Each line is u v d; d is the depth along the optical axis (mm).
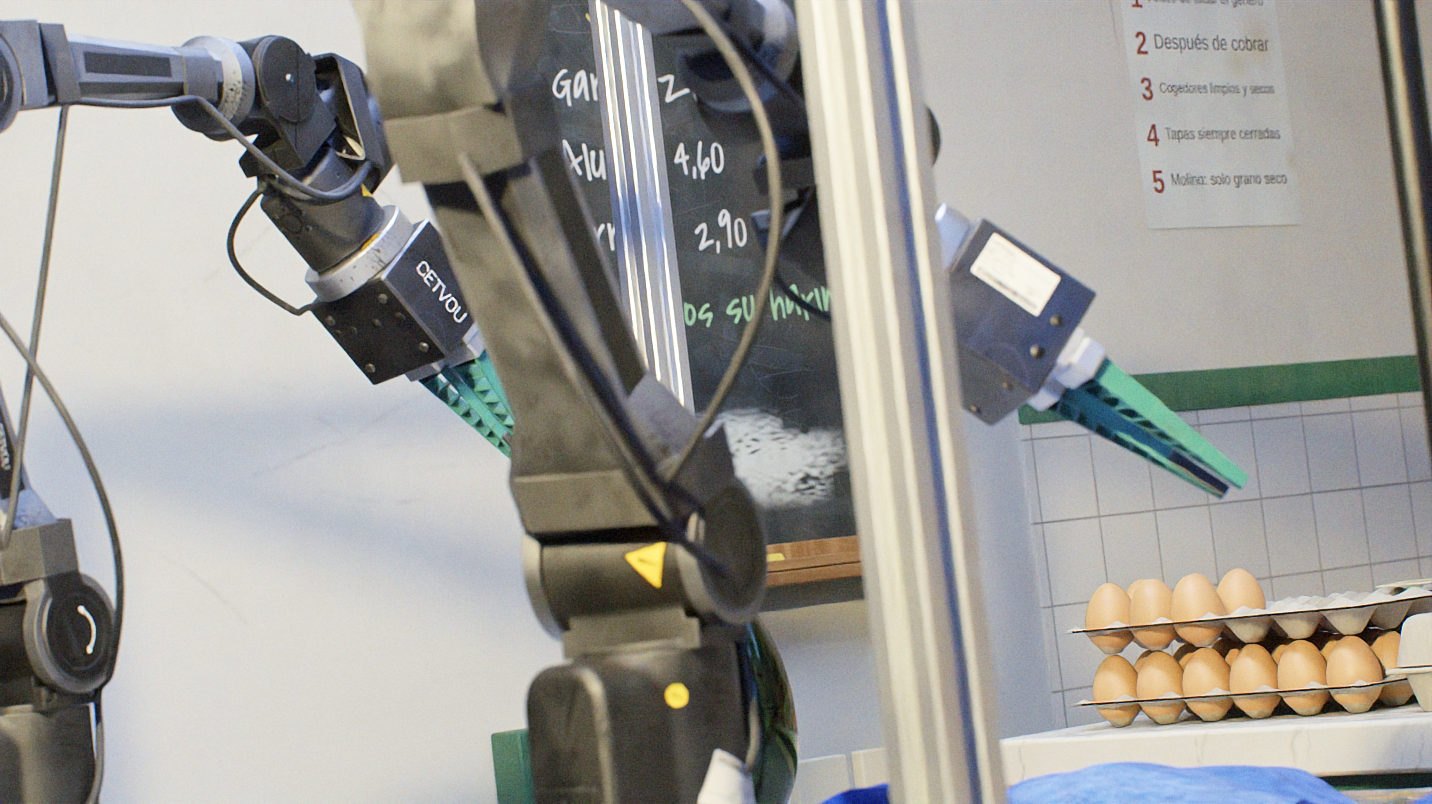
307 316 3344
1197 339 4203
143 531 3194
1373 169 4470
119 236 3216
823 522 3747
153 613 3190
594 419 1232
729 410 3677
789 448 3726
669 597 1318
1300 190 4367
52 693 1702
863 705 3764
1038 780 1632
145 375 3216
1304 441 4306
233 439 3271
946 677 1130
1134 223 4153
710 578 1310
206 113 1909
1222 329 4235
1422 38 4573
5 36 1722
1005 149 4020
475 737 3415
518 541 3480
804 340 3761
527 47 1262
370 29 1258
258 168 1963
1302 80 4397
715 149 3710
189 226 3268
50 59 1767
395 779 3346
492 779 3422
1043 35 4087
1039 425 3995
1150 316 4151
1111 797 1555
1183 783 1567
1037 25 4082
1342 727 2478
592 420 1233
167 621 3199
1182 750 2599
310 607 3305
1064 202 4076
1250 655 2625
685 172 3677
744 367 3699
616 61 2275
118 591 1644
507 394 1312
